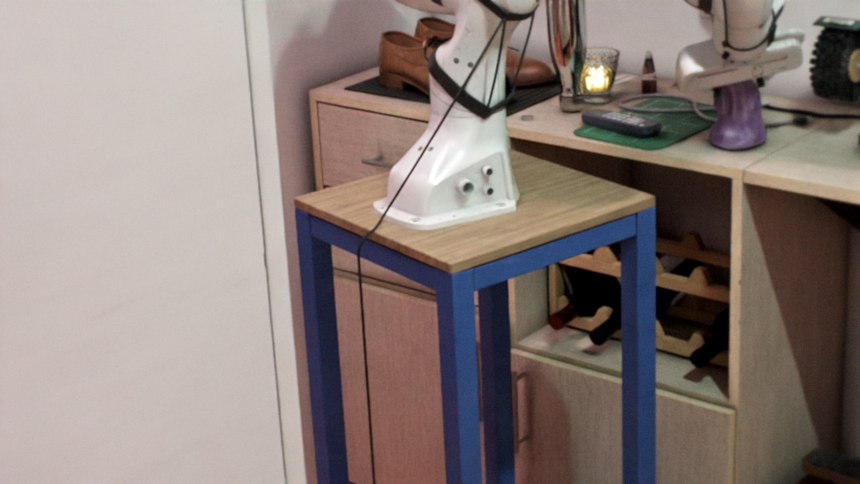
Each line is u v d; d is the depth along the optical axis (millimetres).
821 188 2535
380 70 3156
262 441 1019
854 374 3067
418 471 3278
